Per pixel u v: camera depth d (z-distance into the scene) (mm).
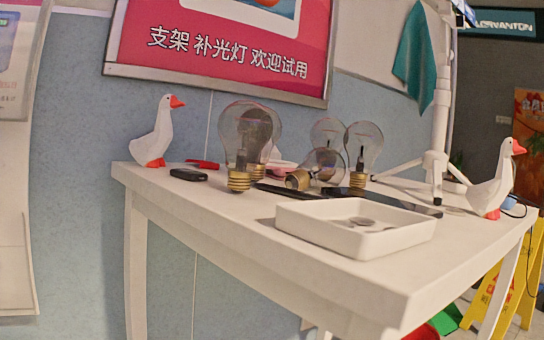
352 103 984
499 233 340
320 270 231
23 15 345
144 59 605
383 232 233
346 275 215
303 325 1004
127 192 552
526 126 4395
